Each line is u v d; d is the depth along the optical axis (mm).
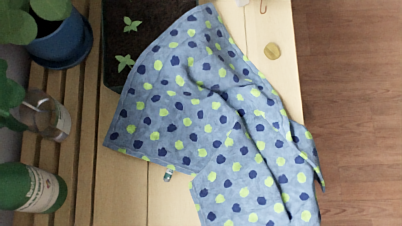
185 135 535
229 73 533
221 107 532
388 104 1383
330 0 1517
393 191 1293
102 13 554
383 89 1400
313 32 1478
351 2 1511
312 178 522
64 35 517
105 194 527
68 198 527
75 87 575
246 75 566
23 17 422
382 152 1333
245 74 566
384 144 1341
